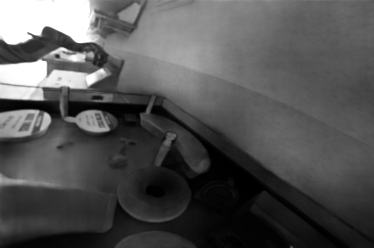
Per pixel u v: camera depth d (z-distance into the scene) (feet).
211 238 0.466
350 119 0.630
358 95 0.594
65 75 1.770
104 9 4.032
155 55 2.074
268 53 0.941
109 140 0.873
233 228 0.408
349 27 0.595
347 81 0.622
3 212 0.239
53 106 0.884
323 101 0.731
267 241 0.379
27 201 0.262
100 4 3.638
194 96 1.525
